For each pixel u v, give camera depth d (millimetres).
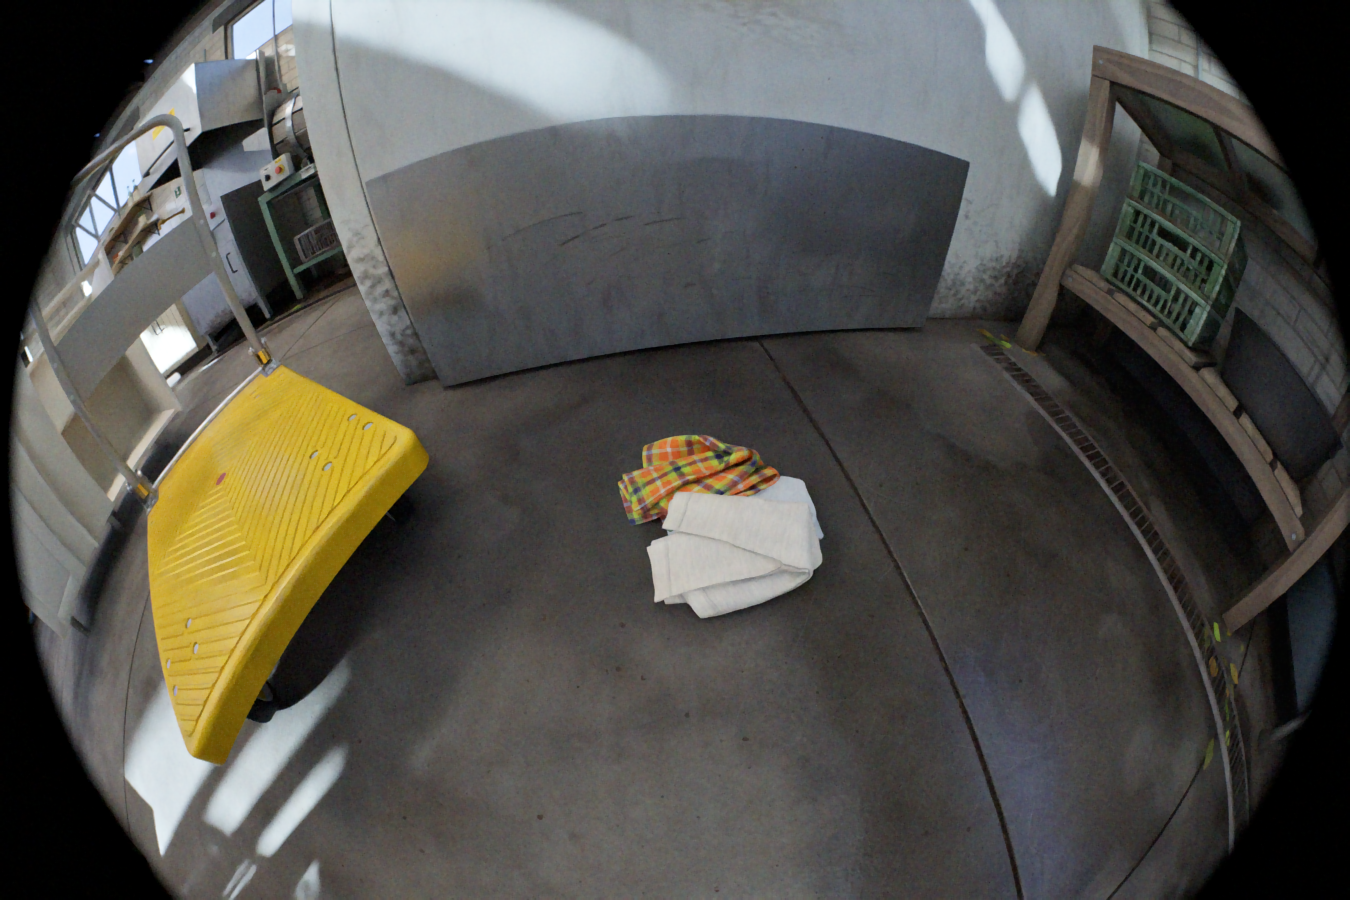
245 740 208
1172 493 432
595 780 274
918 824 218
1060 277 593
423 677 327
